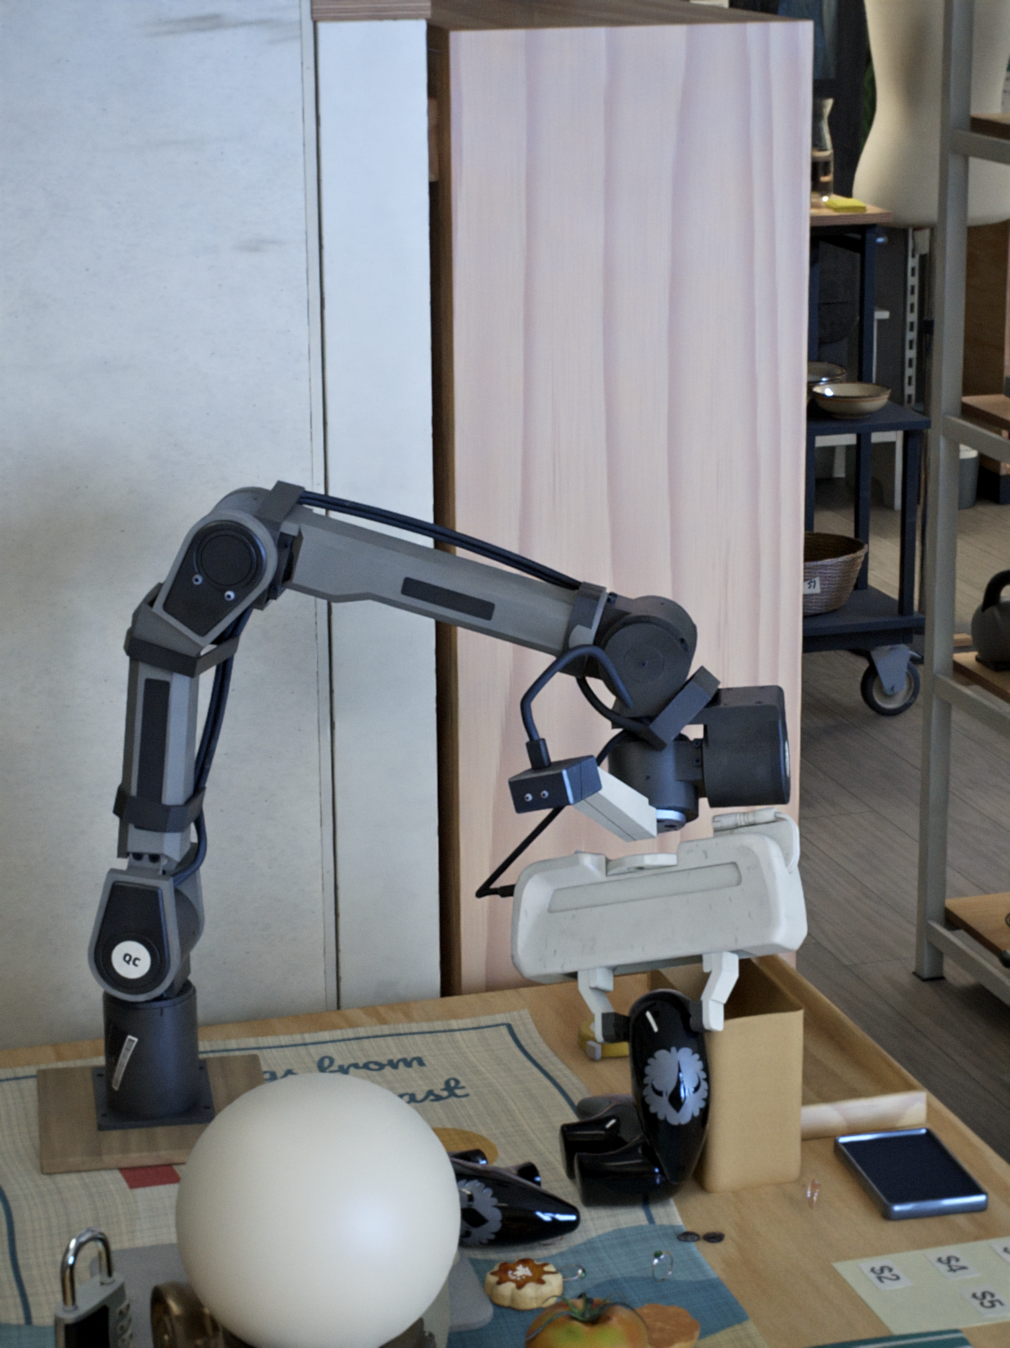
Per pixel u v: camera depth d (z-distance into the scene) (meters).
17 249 2.136
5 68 2.102
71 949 2.279
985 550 7.609
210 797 2.281
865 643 6.112
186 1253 1.581
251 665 2.264
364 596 1.977
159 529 2.217
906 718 6.205
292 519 1.976
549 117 2.224
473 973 2.382
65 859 2.260
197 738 2.266
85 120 2.127
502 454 2.280
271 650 2.265
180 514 2.219
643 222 2.266
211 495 2.222
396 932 2.352
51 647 2.216
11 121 2.112
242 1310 1.560
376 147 2.191
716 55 2.249
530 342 2.264
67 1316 1.717
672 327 2.294
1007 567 7.436
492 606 1.963
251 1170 1.554
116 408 2.185
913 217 6.385
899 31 6.294
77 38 2.111
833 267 7.420
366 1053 2.230
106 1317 1.739
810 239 6.346
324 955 2.342
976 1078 4.440
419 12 2.175
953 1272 1.888
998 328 7.978
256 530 1.954
